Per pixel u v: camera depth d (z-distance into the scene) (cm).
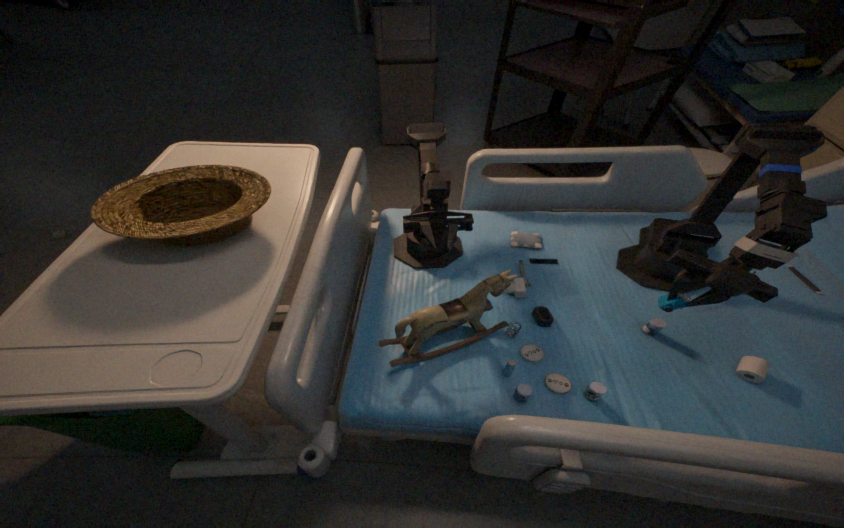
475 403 88.8
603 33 437.9
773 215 72.9
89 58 402.3
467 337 100.8
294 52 427.7
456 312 85.5
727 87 237.0
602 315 105.5
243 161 115.1
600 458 72.4
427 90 260.3
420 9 239.9
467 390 90.8
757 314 105.5
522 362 95.7
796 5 275.9
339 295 101.0
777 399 90.5
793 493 69.5
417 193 249.1
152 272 83.5
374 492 130.5
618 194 136.8
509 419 65.7
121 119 319.4
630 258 119.1
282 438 132.6
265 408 150.1
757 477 71.3
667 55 218.1
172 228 80.7
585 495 129.9
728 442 63.5
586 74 209.1
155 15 498.8
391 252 124.5
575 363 95.7
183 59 408.9
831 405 89.6
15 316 76.6
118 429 112.5
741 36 255.1
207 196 97.8
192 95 352.8
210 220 82.6
